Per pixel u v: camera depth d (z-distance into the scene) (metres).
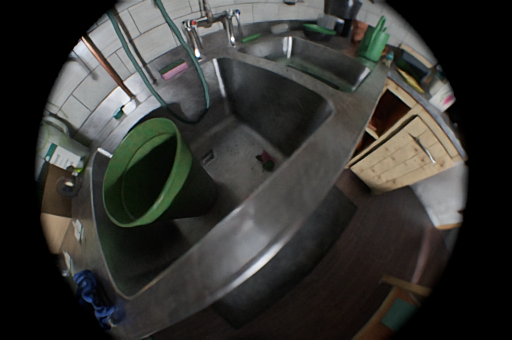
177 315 0.092
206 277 0.116
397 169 0.575
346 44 0.434
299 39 0.410
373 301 0.540
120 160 0.234
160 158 0.344
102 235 0.147
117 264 0.138
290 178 0.154
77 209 0.160
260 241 0.129
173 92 0.329
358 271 0.703
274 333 0.572
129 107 0.280
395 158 0.554
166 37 0.240
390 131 0.509
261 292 0.743
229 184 0.475
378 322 0.310
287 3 0.330
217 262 0.123
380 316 0.331
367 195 0.944
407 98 0.316
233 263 0.122
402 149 0.480
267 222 0.137
